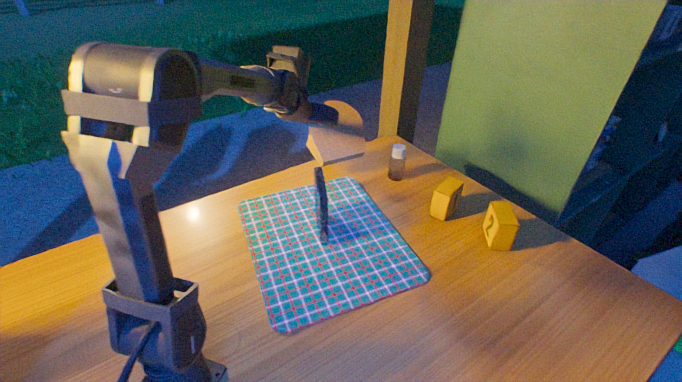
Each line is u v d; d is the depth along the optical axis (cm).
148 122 28.1
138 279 33.8
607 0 71.9
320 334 54.4
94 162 28.5
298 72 60.4
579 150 85.9
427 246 69.7
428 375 49.5
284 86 54.1
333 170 91.6
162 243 34.9
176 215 76.8
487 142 107.0
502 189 108.1
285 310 57.3
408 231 73.1
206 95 37.6
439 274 64.0
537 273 64.3
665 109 107.8
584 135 83.9
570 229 145.3
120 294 35.8
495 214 67.2
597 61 76.8
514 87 94.3
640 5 68.0
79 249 68.5
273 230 72.6
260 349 52.4
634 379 49.2
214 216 76.6
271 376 49.2
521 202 104.1
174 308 35.5
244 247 69.2
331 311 57.2
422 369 50.1
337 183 86.2
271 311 57.2
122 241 32.0
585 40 77.4
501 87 97.4
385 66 111.0
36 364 50.4
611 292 61.0
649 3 66.9
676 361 126.4
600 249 170.8
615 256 167.2
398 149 82.8
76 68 29.5
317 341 53.5
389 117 117.6
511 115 97.6
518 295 60.4
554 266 65.7
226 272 64.1
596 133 81.6
